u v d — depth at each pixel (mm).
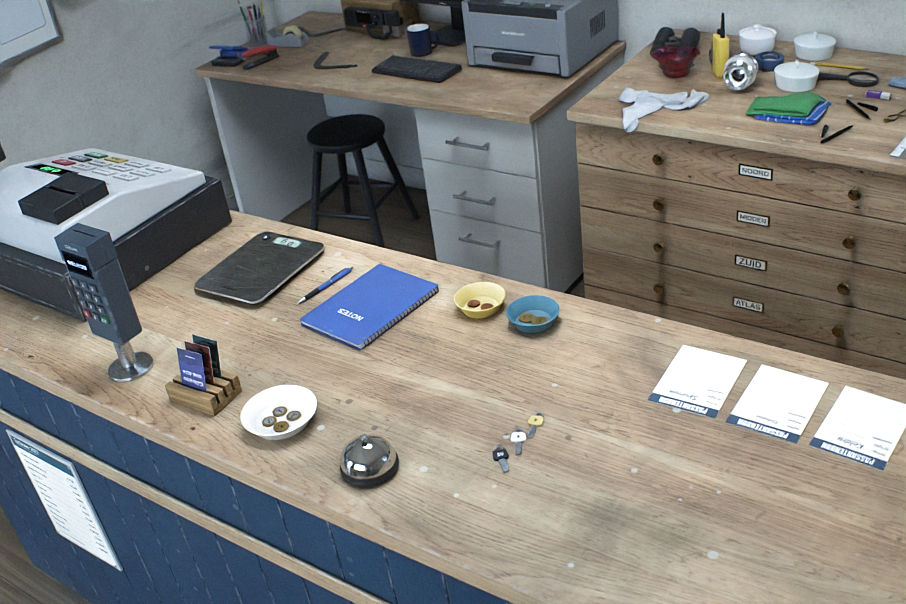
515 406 1482
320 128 3649
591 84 3099
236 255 1930
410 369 1589
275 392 1551
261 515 1515
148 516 1799
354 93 3131
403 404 1518
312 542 1466
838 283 2490
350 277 1844
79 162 2056
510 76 3068
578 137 2708
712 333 1570
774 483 1286
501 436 1430
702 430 1388
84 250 1503
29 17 3098
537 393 1501
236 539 1600
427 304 1738
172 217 1944
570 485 1332
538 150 2909
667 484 1310
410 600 1393
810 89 2589
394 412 1504
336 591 1494
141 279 1915
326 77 3260
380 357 1625
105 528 1970
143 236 1894
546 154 2957
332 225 3953
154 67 3595
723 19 2633
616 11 3151
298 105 3970
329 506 1354
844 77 2610
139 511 1805
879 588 1124
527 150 2904
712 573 1178
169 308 1832
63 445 1827
